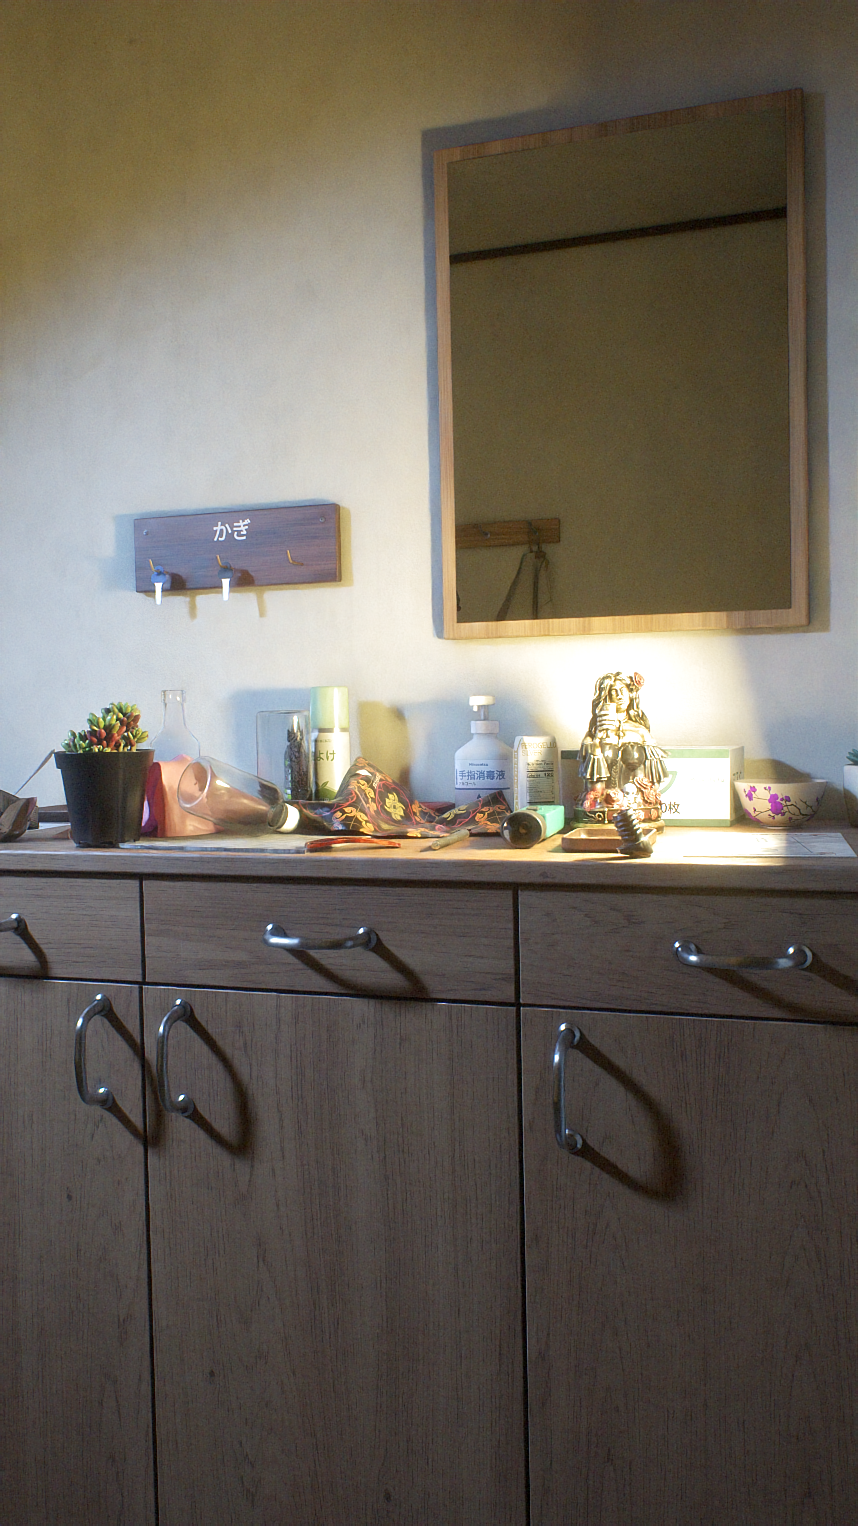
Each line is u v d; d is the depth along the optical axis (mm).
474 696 1601
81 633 1896
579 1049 1214
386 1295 1290
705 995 1174
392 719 1742
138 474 1853
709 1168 1179
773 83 1547
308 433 1764
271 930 1301
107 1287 1398
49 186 1881
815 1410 1157
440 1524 1282
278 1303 1331
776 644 1574
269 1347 1336
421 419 1710
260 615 1799
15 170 1899
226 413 1803
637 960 1193
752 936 1158
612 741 1389
